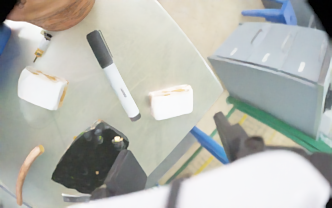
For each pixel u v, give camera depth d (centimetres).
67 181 21.7
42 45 14.4
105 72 19.2
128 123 24.8
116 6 17.3
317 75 50.0
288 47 70.4
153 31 20.8
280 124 101.3
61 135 20.9
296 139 86.8
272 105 99.4
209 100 29.7
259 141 6.6
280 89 78.1
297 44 66.0
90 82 20.1
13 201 19.6
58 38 15.9
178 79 25.4
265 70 78.0
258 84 95.5
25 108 17.0
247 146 6.5
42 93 15.5
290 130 92.8
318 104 54.2
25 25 12.8
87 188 23.8
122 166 10.3
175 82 25.4
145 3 18.6
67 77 18.5
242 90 122.3
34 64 15.6
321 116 58.2
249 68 90.0
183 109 24.6
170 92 23.7
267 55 79.7
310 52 57.1
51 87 15.7
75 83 19.3
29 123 17.9
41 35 14.6
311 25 79.9
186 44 23.6
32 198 21.6
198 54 25.1
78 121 21.3
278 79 73.3
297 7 90.6
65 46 16.8
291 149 5.1
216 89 29.5
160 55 22.7
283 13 85.2
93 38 16.5
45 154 20.6
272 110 104.4
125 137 24.3
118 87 20.4
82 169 22.1
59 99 17.3
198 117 30.2
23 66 14.9
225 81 135.0
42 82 15.0
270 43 82.4
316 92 51.5
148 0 18.6
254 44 92.4
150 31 20.7
